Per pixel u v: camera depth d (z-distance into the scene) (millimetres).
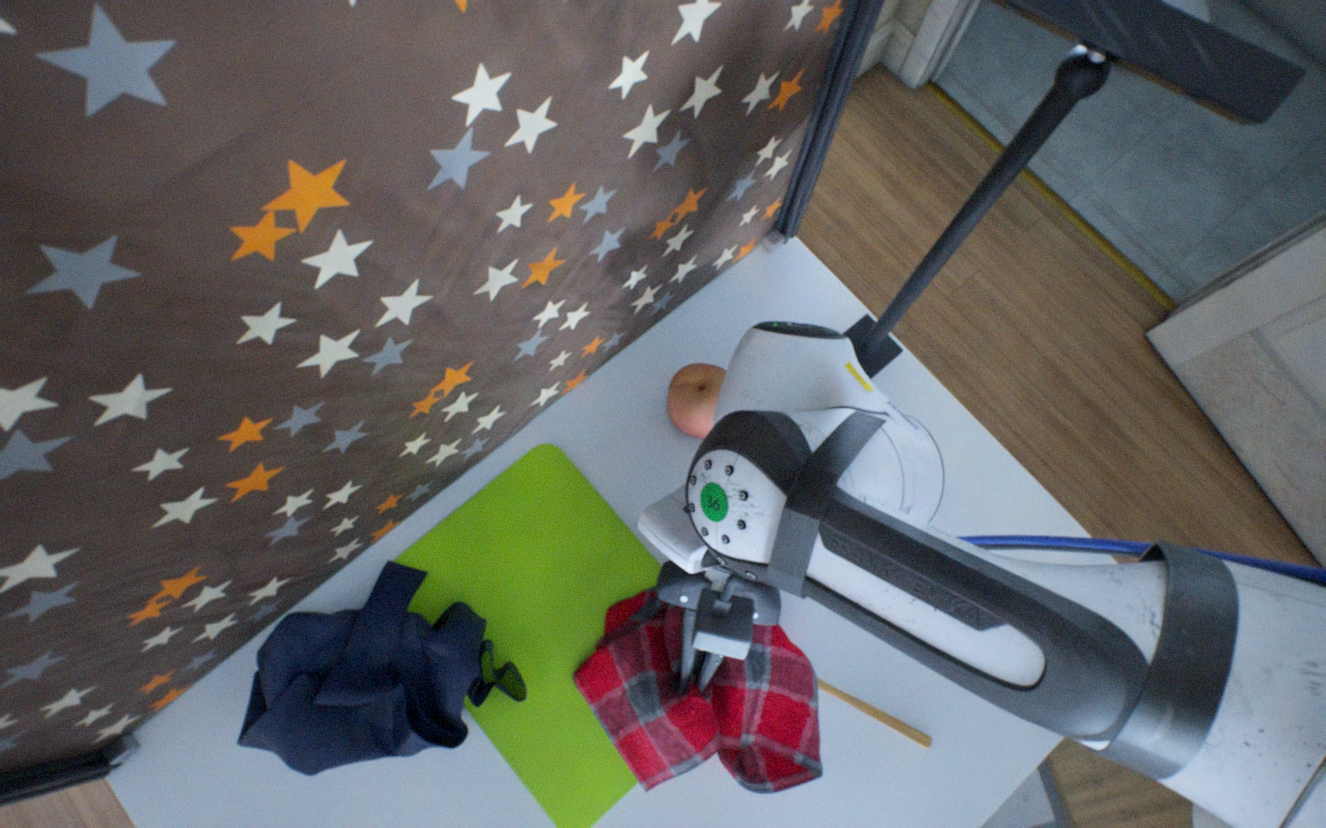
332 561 686
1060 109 413
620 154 474
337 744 646
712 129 533
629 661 662
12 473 331
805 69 560
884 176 1844
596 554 728
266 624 696
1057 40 1970
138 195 267
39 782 581
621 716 675
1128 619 290
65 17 211
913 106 1903
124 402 343
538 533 732
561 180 450
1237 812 285
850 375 473
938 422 777
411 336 472
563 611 712
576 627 709
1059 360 1723
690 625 605
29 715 519
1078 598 300
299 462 499
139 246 284
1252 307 1468
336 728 651
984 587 311
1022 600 302
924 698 703
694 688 636
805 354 478
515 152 398
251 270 333
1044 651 295
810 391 483
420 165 355
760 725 676
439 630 651
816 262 824
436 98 329
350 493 596
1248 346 1514
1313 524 1571
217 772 670
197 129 263
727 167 604
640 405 774
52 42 213
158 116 250
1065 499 1634
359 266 383
